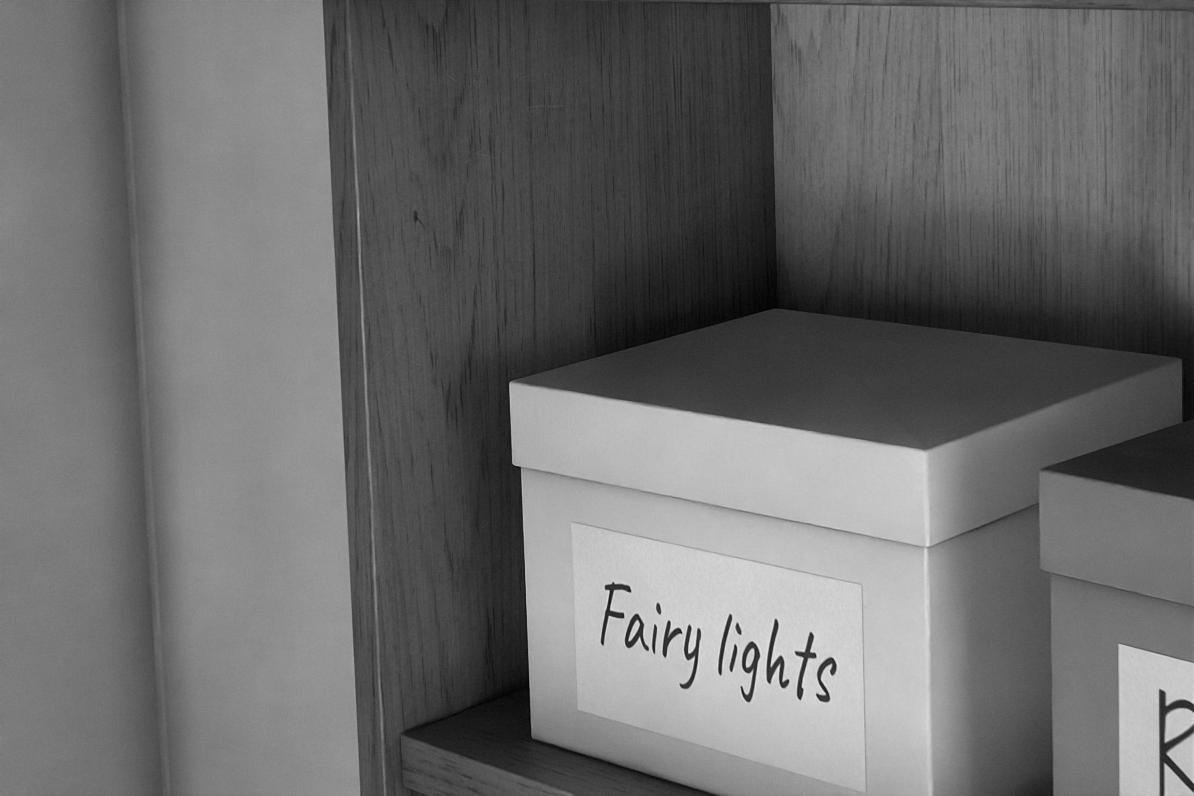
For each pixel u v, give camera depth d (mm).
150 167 1828
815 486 1034
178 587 1865
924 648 1008
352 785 1734
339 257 1173
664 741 1118
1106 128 1194
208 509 1824
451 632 1217
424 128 1183
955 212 1266
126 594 1870
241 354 1772
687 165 1307
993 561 1034
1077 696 956
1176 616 917
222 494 1809
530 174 1231
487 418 1223
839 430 1032
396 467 1186
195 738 1871
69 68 1805
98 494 1848
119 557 1864
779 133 1347
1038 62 1219
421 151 1183
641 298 1290
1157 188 1178
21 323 1793
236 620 1814
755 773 1081
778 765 1070
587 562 1139
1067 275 1221
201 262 1795
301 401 1726
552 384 1147
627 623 1125
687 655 1101
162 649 1891
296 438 1735
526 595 1171
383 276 1172
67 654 1839
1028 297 1239
